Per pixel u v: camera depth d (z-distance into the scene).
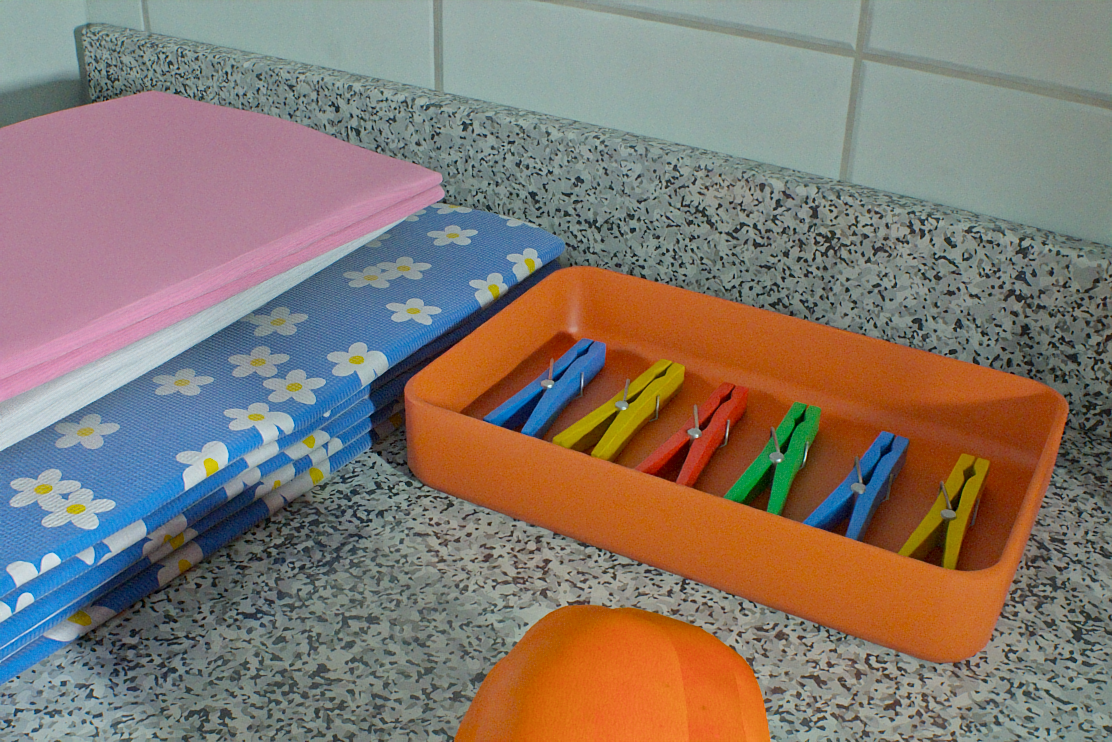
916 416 0.463
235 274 0.423
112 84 0.690
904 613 0.354
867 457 0.430
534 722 0.240
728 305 0.482
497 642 0.367
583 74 0.547
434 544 0.407
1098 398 0.463
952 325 0.483
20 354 0.367
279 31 0.631
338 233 0.462
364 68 0.612
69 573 0.349
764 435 0.461
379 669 0.356
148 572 0.379
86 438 0.390
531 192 0.566
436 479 0.425
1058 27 0.432
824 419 0.472
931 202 0.482
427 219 0.547
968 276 0.471
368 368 0.434
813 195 0.492
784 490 0.412
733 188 0.510
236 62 0.631
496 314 0.470
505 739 0.239
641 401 0.459
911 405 0.462
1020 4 0.436
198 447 0.386
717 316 0.487
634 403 0.458
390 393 0.447
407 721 0.339
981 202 0.475
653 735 0.241
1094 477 0.446
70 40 0.699
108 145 0.526
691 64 0.517
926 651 0.356
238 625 0.371
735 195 0.511
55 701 0.341
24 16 0.668
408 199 0.492
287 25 0.627
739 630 0.374
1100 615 0.381
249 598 0.381
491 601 0.383
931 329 0.489
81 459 0.380
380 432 0.455
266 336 0.452
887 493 0.426
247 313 0.454
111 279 0.409
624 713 0.242
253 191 0.477
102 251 0.430
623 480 0.384
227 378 0.427
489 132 0.564
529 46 0.556
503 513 0.418
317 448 0.428
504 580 0.392
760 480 0.423
